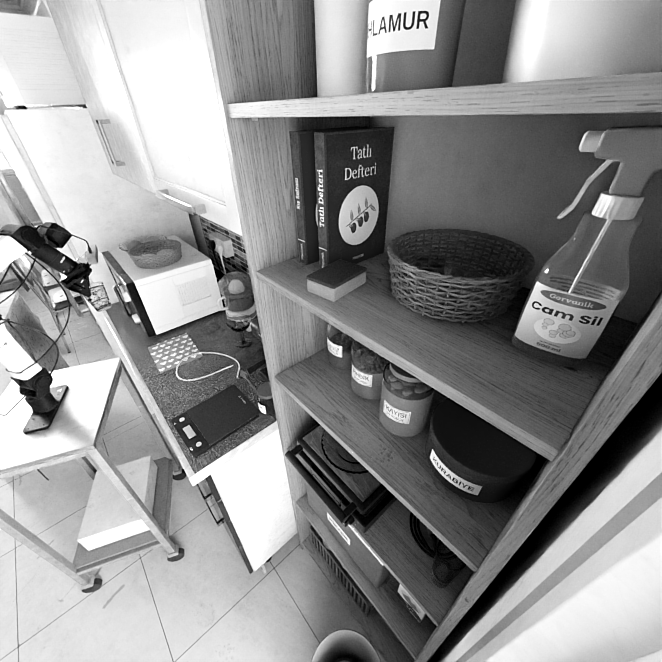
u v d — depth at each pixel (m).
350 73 0.447
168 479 1.553
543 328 0.375
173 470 1.696
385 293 0.551
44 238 0.962
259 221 0.603
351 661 1.161
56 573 1.414
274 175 0.583
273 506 1.186
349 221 0.592
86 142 1.317
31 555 1.475
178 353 1.253
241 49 0.465
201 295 1.402
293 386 0.785
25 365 0.950
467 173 0.570
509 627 0.297
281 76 0.517
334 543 1.087
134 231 1.569
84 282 1.067
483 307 0.448
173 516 1.601
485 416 0.342
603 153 0.285
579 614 0.194
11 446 0.934
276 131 0.551
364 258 0.667
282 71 0.515
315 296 0.548
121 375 1.287
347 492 0.780
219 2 0.425
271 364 0.794
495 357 0.403
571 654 0.213
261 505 1.126
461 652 0.501
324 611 1.282
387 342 0.435
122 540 1.319
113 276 1.509
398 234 0.741
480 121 0.522
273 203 0.606
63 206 1.355
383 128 0.550
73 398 1.087
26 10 2.949
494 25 0.460
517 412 0.331
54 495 1.707
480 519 0.522
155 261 1.296
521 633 0.248
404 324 0.470
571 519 0.330
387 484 0.577
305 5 0.496
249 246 0.612
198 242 1.886
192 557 1.450
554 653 0.226
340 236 0.593
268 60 0.495
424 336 0.444
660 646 0.161
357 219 0.603
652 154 0.267
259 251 0.631
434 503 0.545
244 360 1.211
